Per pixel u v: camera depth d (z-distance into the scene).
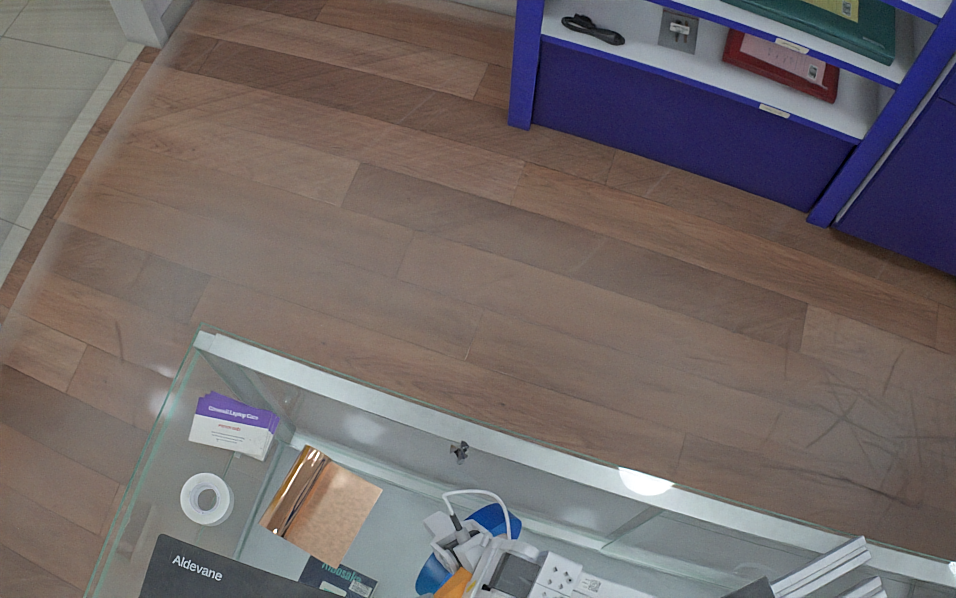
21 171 2.114
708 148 1.951
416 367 1.872
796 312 1.911
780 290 1.935
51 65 2.271
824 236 1.995
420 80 2.195
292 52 2.246
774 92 1.716
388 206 2.039
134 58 2.263
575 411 1.826
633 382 1.850
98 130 2.159
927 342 1.872
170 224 2.030
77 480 1.764
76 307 1.941
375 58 2.229
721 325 1.902
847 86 1.729
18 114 2.199
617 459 1.780
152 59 2.257
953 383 1.825
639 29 1.785
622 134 2.035
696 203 2.034
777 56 1.727
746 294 1.932
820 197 2.042
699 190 2.049
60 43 2.307
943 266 1.852
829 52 1.492
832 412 1.807
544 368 1.867
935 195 1.636
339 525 0.836
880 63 1.485
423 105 2.160
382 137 2.121
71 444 1.799
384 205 2.040
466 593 0.600
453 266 1.971
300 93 2.186
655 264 1.967
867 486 1.732
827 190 1.867
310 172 2.082
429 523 0.701
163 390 1.854
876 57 1.475
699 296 1.932
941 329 1.885
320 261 1.981
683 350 1.878
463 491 0.642
